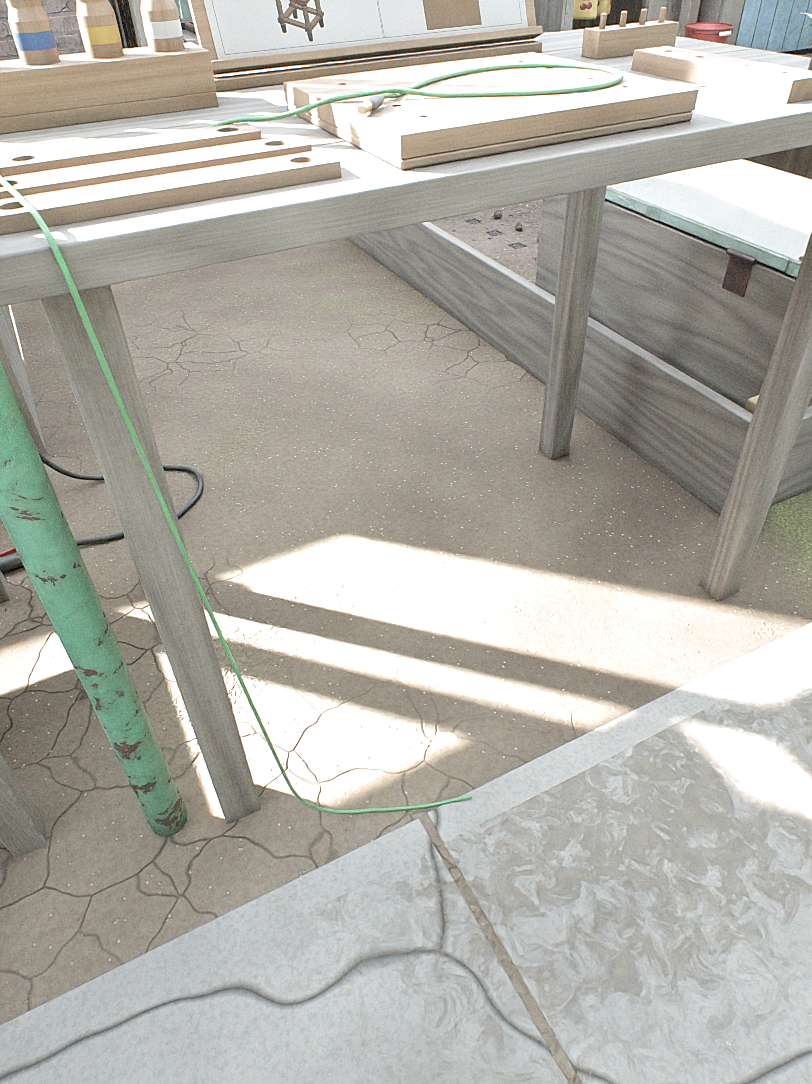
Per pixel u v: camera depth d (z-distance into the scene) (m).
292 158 0.582
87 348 0.552
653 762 1.038
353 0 0.892
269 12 0.858
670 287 1.467
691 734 1.071
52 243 0.477
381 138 0.600
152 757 0.880
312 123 0.718
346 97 0.664
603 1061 0.776
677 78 0.834
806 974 0.832
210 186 0.541
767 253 1.254
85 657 0.745
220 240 0.527
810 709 1.097
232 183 0.547
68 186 0.553
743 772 1.023
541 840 0.957
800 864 0.925
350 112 0.636
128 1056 0.790
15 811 0.912
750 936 0.864
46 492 0.635
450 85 0.713
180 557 0.701
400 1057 0.783
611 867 0.929
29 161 0.596
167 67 0.752
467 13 0.950
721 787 1.007
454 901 0.903
